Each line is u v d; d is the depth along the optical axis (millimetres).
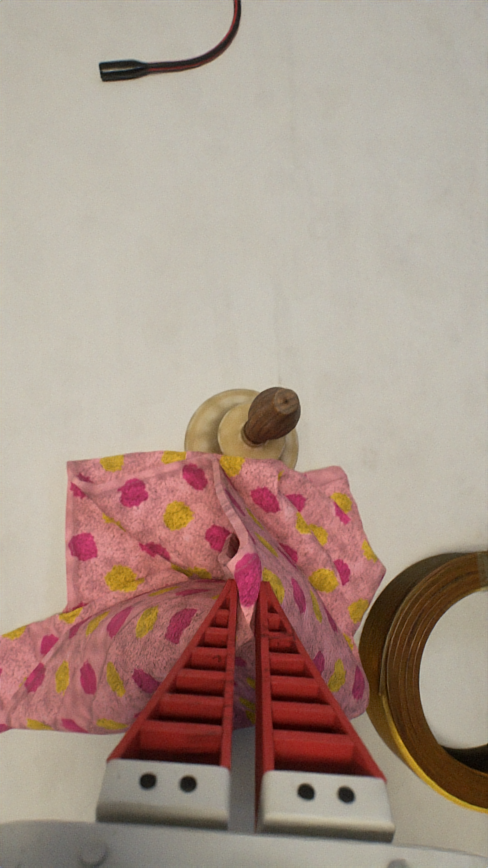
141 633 305
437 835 436
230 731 174
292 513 391
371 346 477
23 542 425
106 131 471
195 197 474
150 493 404
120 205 465
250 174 482
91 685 346
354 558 424
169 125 478
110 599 399
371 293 483
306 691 196
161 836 142
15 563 422
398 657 393
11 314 444
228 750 168
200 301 463
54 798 407
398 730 387
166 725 175
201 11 495
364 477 463
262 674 198
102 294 454
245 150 484
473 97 518
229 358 461
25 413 436
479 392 484
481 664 456
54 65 472
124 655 312
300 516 397
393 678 391
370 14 515
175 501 407
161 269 463
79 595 404
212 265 468
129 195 467
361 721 439
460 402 481
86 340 448
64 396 441
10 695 403
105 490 395
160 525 404
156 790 155
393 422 471
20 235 452
